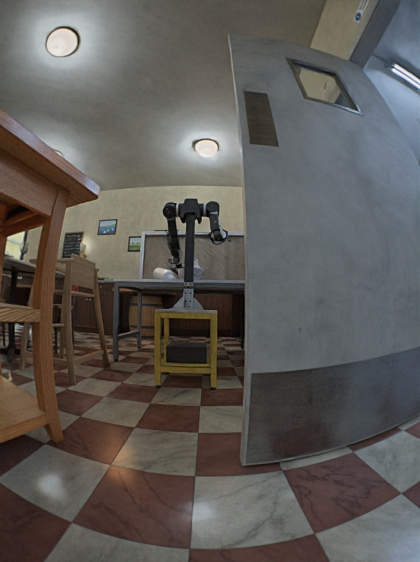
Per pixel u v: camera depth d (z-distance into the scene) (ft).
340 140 2.093
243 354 7.180
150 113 7.369
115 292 5.758
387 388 1.646
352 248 1.868
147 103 6.799
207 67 5.272
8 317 1.304
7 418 1.138
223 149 9.931
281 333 1.740
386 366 1.685
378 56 3.208
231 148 9.831
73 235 12.844
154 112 7.337
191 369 3.832
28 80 3.954
